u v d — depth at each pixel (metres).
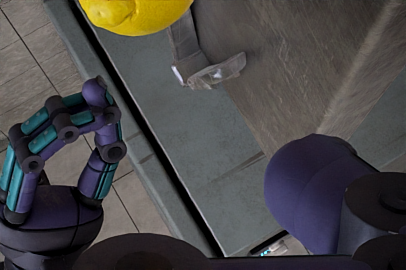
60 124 0.485
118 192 3.087
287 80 0.525
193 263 0.084
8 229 0.509
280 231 2.205
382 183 0.110
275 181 0.117
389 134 2.073
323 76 0.445
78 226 0.520
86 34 2.125
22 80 2.696
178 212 2.050
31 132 0.497
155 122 2.082
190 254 0.085
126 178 3.095
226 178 2.059
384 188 0.108
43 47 2.546
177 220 2.047
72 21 2.124
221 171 2.062
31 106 2.962
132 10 0.510
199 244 2.038
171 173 2.095
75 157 3.108
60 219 0.515
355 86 0.432
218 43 0.675
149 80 2.098
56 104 0.496
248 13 0.525
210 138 2.075
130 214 3.075
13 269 0.535
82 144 3.115
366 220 0.104
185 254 0.085
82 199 0.525
